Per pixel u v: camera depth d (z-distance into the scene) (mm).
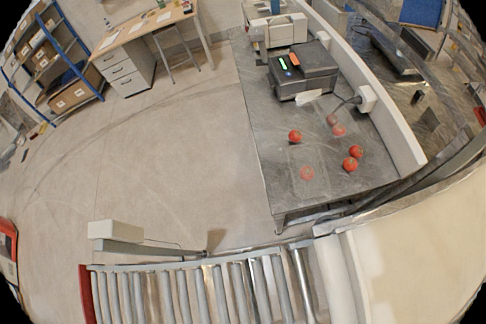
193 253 1147
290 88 775
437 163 477
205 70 2272
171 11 1702
